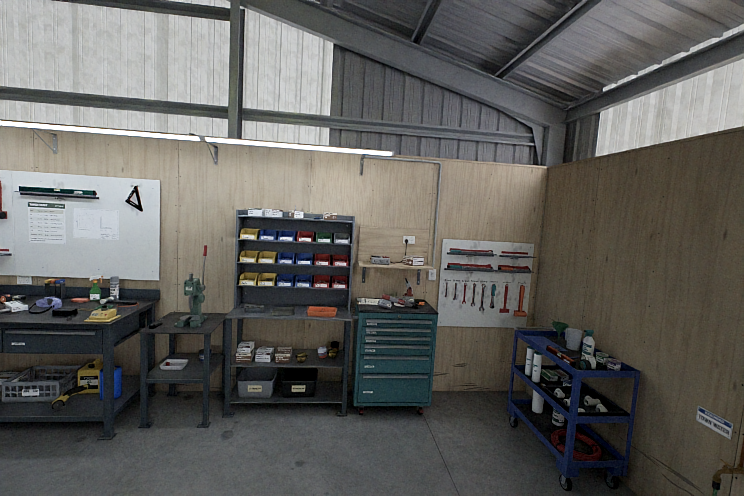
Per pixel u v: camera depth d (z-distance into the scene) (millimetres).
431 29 3215
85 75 3251
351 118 3487
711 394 1966
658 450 2259
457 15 2908
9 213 3032
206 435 2764
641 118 2819
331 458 2589
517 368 3102
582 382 2847
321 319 3025
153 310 3215
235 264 3125
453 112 3663
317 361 3178
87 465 2383
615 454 2494
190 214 3233
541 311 3570
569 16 2513
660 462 2240
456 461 2636
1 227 3035
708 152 2044
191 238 3254
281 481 2343
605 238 2782
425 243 3488
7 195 3017
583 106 3480
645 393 2370
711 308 1988
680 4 2171
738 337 1850
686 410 2097
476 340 3667
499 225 3575
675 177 2235
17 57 3190
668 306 2239
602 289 2787
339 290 3442
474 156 3759
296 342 3456
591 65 2980
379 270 3480
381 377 3028
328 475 2421
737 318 1859
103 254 3148
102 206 3109
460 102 3688
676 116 2544
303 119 3498
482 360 3696
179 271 3270
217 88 3388
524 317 3677
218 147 3205
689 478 2061
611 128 3152
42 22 3190
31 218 3053
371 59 3523
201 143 3185
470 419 3200
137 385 3097
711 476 1946
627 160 2609
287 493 2247
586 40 2719
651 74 2735
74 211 3086
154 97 3335
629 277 2541
